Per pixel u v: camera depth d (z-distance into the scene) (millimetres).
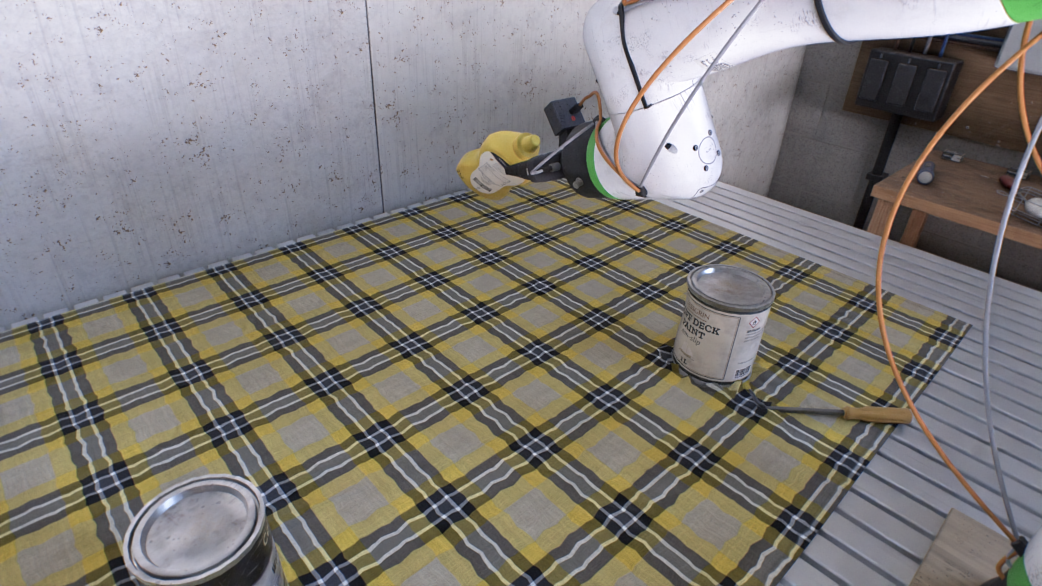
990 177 1882
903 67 2014
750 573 562
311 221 1191
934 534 606
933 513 629
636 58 576
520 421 729
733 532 602
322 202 1191
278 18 991
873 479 668
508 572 556
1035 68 1738
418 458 672
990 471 682
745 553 581
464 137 1368
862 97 2143
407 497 626
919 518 623
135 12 853
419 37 1185
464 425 720
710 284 779
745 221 1270
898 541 598
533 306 952
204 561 431
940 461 697
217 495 481
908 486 660
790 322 939
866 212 2335
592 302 969
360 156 1206
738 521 613
